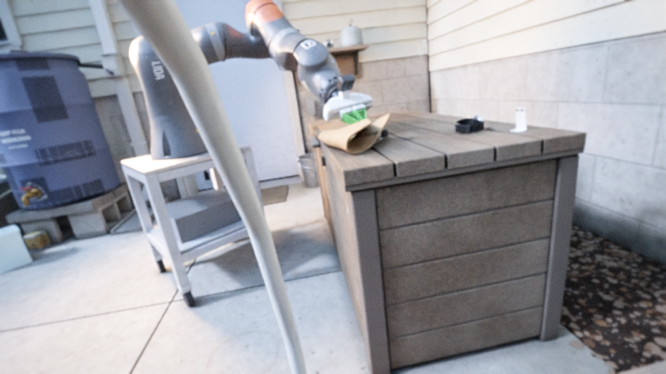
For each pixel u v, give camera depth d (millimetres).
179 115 1140
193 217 1180
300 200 2152
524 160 636
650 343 749
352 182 598
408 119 1227
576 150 646
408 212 648
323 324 974
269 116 2604
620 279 983
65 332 1089
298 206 2041
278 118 2618
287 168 2748
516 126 793
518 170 655
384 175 603
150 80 1064
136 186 1300
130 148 2378
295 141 2524
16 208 2053
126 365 909
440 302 725
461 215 669
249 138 2633
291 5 2252
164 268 1405
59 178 1802
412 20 2383
